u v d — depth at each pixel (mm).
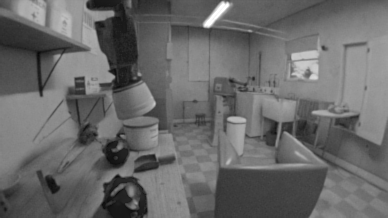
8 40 273
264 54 3622
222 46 4103
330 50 1872
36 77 475
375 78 1169
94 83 843
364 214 904
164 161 491
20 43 324
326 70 2006
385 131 1166
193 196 1505
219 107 2701
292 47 2692
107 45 227
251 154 2431
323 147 2131
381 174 1168
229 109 4085
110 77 1512
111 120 1535
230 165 810
